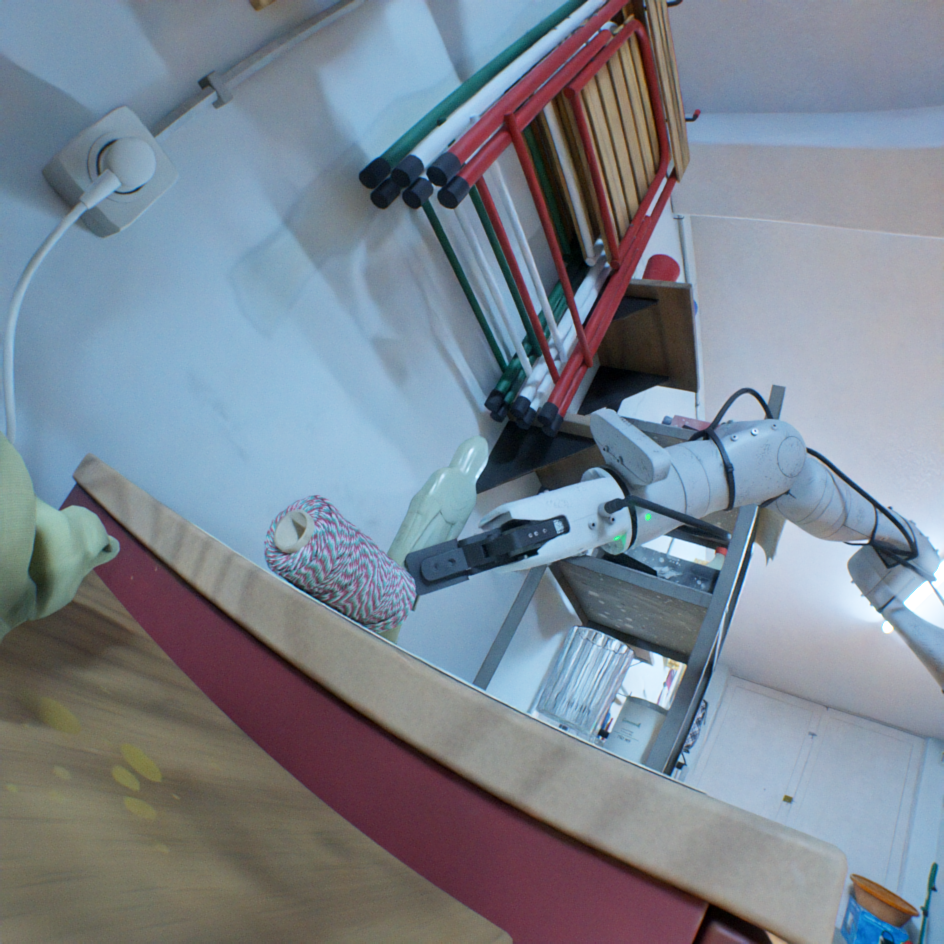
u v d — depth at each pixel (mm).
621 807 125
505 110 520
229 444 501
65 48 288
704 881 106
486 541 371
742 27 1046
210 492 494
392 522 736
